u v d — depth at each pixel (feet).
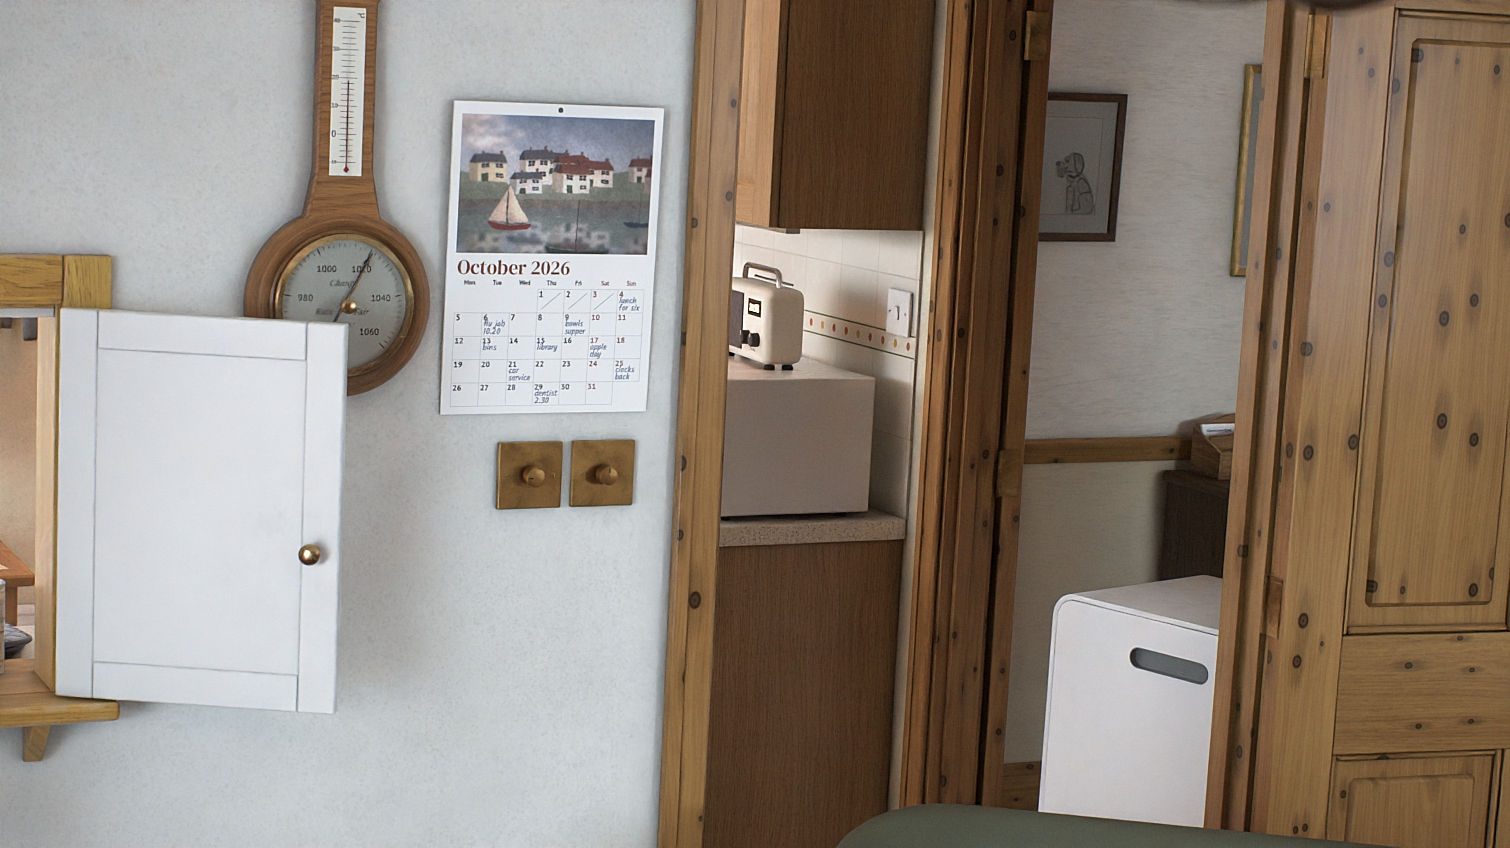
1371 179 12.683
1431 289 12.893
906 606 16.966
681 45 11.306
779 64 16.096
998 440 16.642
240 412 10.237
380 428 10.988
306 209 10.644
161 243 10.480
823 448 16.697
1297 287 12.785
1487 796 13.474
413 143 10.863
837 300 17.671
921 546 16.674
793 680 16.784
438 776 11.337
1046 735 15.562
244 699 10.388
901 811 11.268
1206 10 20.639
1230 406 21.310
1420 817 13.339
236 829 10.983
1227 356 21.223
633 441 11.459
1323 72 12.555
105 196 10.357
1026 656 20.827
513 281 11.107
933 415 16.509
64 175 10.277
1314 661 12.994
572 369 11.296
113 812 10.747
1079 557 20.900
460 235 10.969
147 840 10.826
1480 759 13.426
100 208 10.356
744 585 16.531
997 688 16.872
